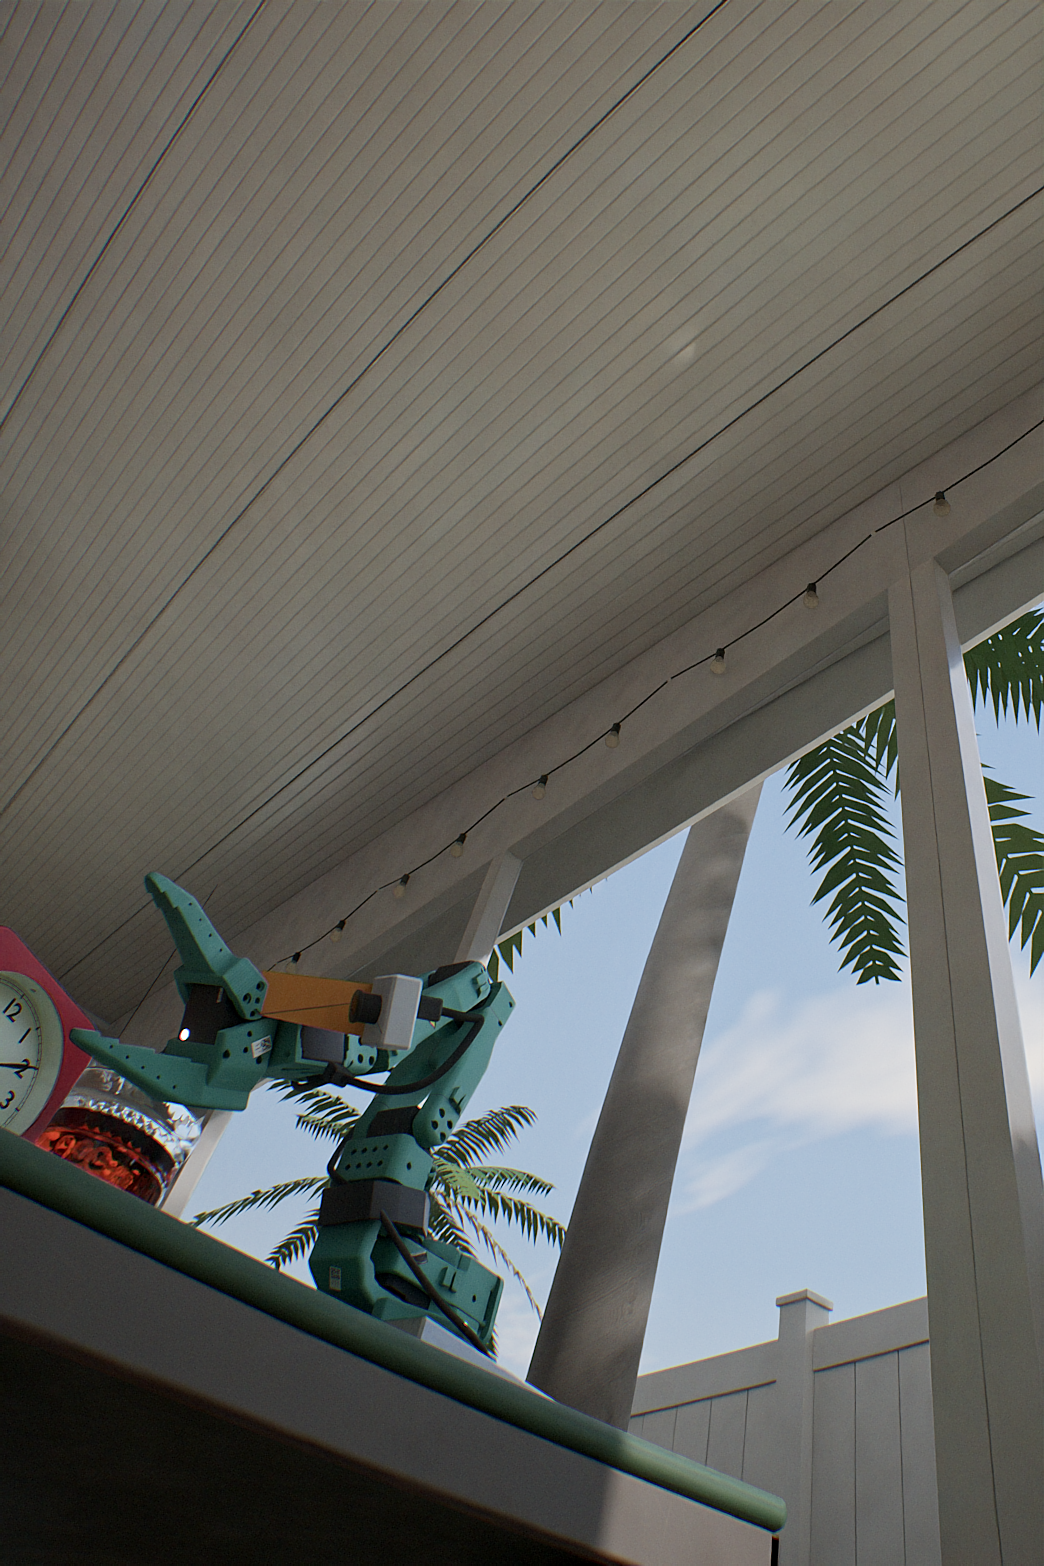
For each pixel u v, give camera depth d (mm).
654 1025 3086
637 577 2352
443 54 1734
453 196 1888
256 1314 390
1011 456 1823
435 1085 598
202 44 1756
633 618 2421
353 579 2462
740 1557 493
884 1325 2651
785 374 2027
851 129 1741
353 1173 541
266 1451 498
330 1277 497
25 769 3116
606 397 2102
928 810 1269
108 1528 594
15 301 2116
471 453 2216
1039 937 5111
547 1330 2296
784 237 1868
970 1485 654
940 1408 708
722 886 3672
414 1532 564
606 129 1787
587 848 2657
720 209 1851
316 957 2616
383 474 2274
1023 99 1675
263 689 2729
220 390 2194
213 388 2193
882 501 2098
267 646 2632
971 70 1658
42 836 3329
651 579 2350
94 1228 365
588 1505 449
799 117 1739
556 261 1944
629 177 1834
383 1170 535
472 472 2244
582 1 1661
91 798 3151
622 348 2035
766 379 2038
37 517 2479
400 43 1729
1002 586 2140
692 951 3366
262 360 2139
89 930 3655
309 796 2965
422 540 2368
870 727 5623
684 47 1690
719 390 2064
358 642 2580
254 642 2631
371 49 1739
